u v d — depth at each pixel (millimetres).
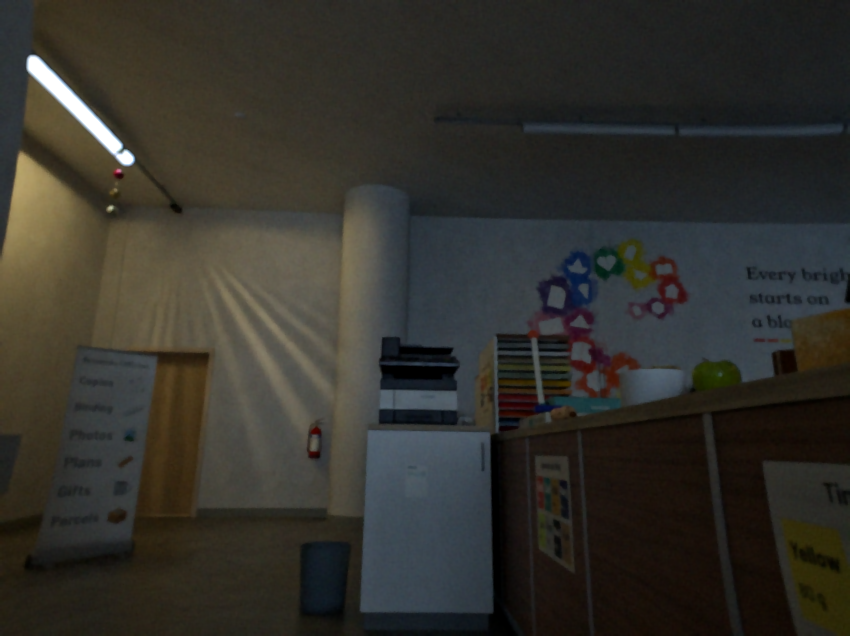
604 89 5339
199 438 7453
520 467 2343
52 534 4312
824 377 673
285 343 7630
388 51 4875
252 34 4727
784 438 745
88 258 7428
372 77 5204
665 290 8019
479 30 4627
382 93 5425
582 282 8001
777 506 754
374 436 2784
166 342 7571
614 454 1316
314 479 7234
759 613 803
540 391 2639
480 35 4680
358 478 6369
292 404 7443
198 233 7945
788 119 5845
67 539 4366
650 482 1127
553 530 1814
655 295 7997
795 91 5432
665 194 7416
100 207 7692
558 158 6543
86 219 7375
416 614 2644
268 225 8016
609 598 1339
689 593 979
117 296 7670
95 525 4493
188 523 6469
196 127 6069
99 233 7673
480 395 3698
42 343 6579
